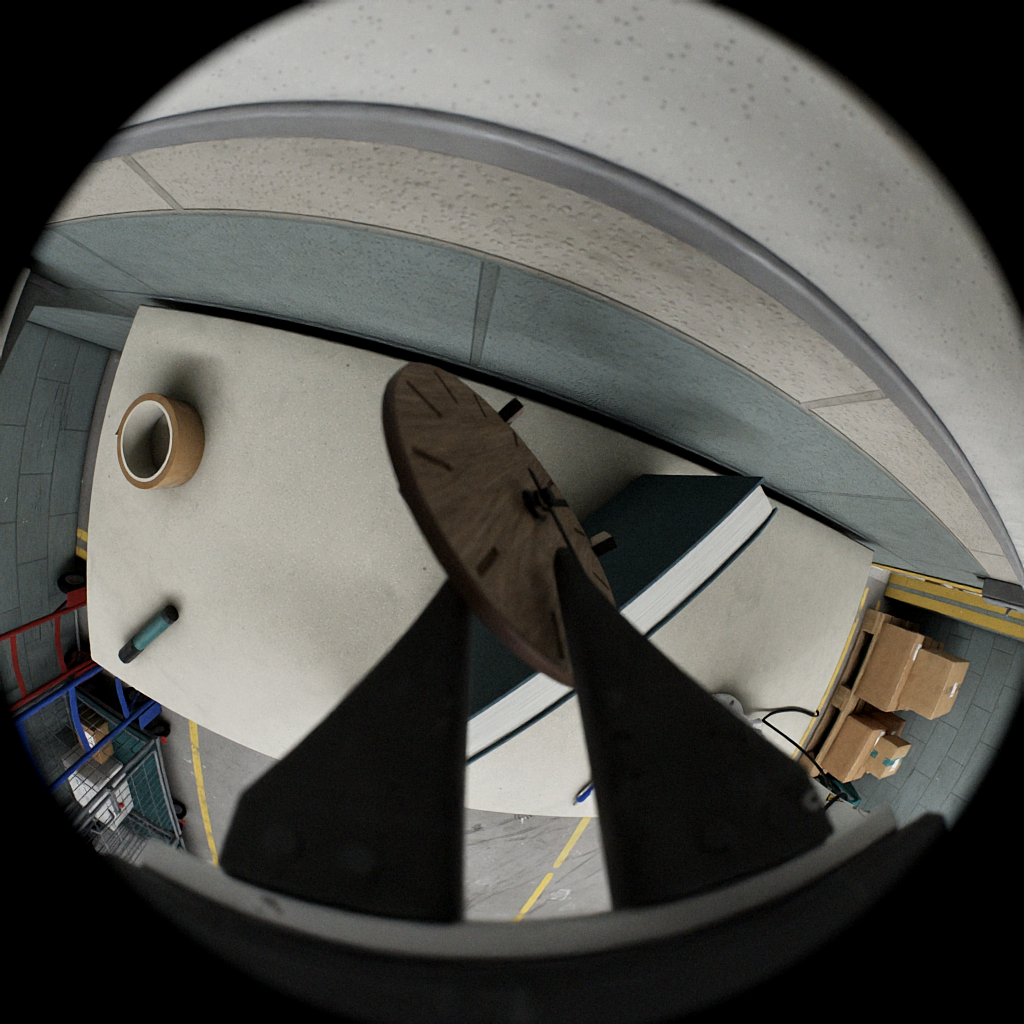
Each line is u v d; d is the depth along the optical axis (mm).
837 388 153
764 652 443
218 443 329
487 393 365
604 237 124
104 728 974
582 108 54
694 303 146
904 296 60
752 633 436
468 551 75
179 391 315
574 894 1654
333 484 351
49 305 349
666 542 231
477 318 242
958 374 67
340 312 288
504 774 403
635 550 251
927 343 68
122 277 233
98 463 300
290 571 351
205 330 314
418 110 62
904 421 141
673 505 270
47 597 903
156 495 320
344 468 352
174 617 322
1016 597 231
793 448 266
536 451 376
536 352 276
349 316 294
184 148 79
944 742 1197
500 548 89
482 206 124
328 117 60
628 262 135
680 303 150
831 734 1658
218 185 112
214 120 53
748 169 54
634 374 256
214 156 90
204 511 332
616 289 159
